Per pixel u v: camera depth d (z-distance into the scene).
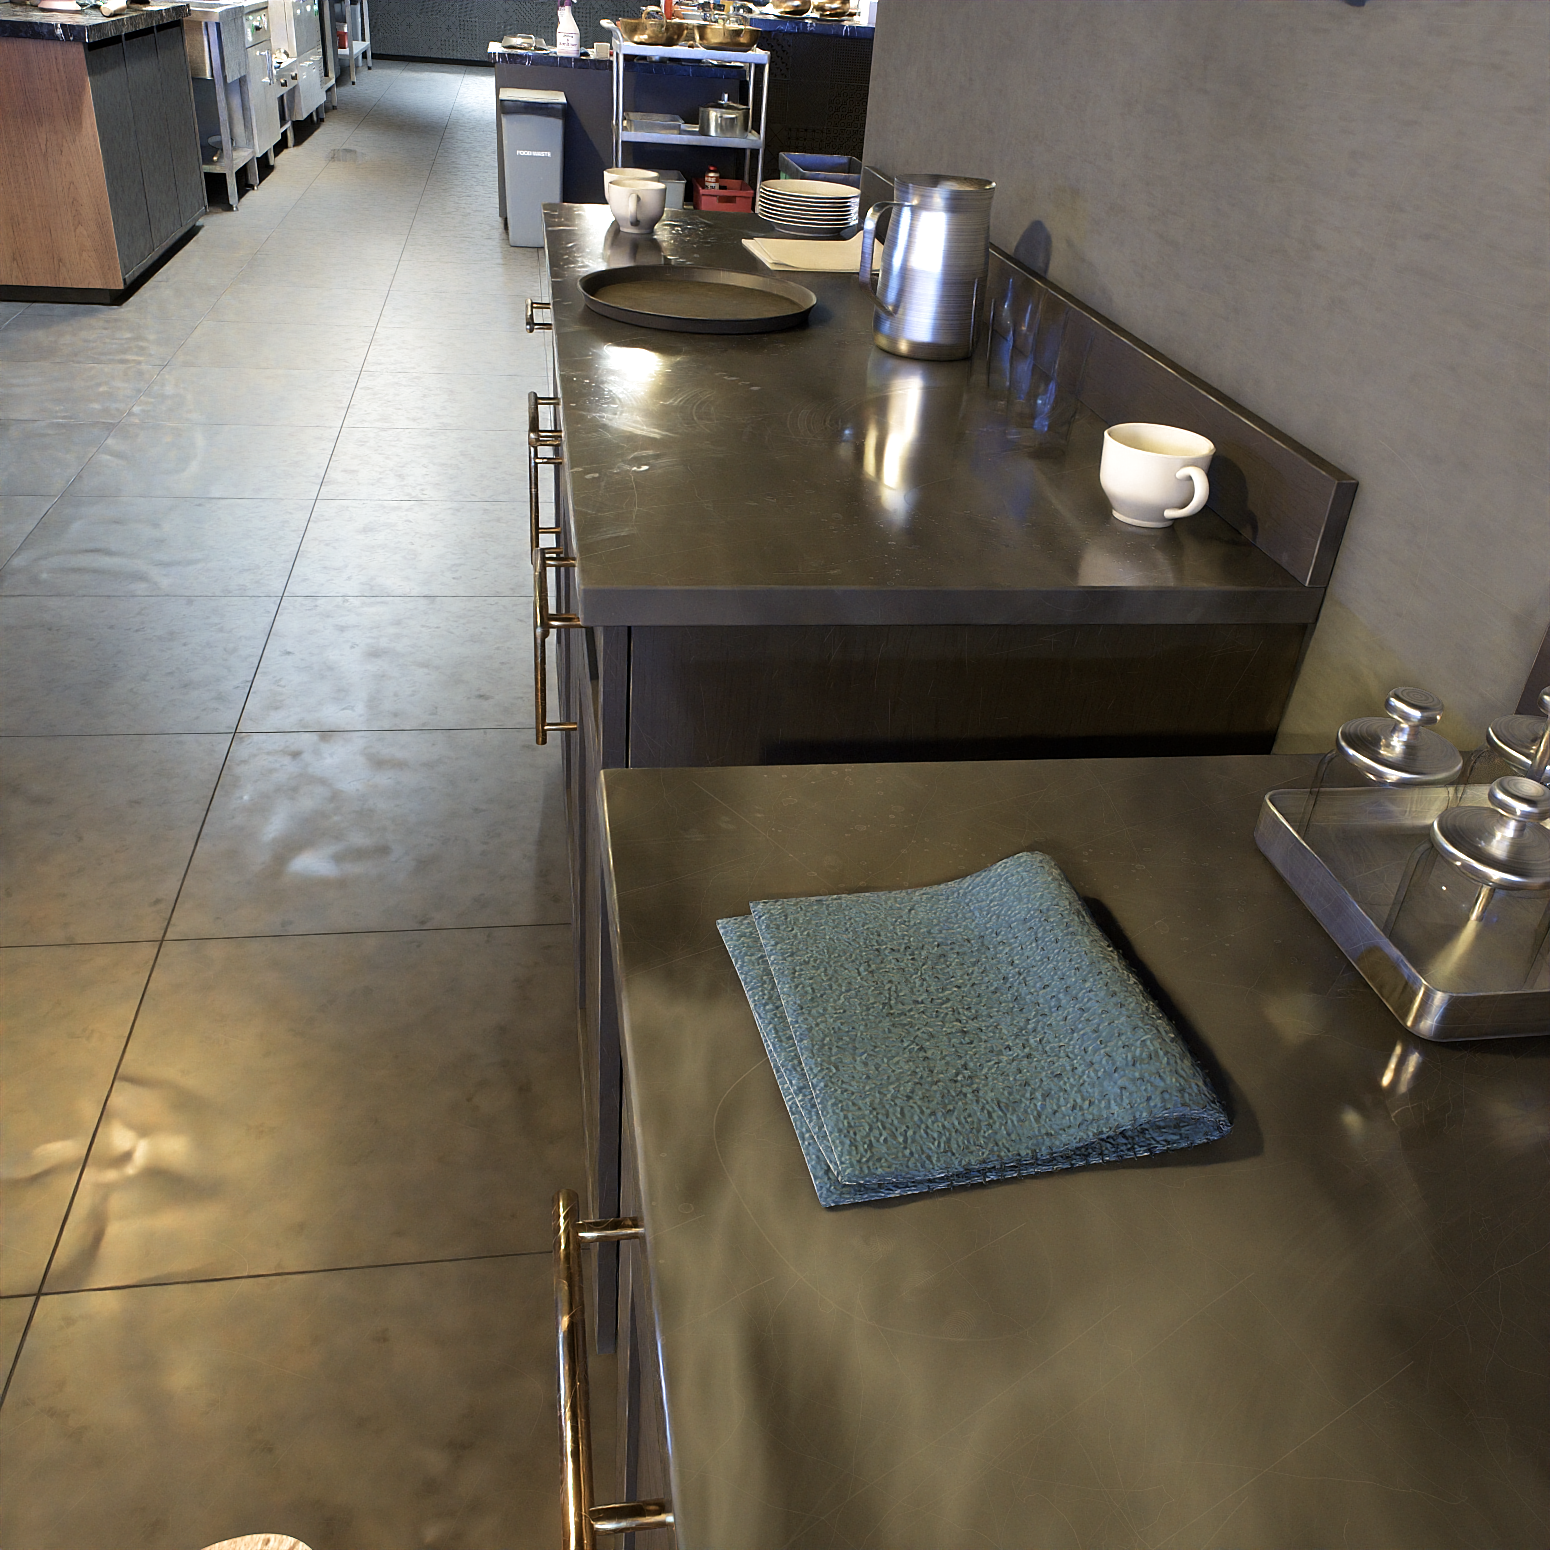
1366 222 0.935
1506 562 0.809
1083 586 0.958
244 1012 1.830
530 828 2.257
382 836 2.206
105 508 3.305
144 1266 1.478
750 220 2.165
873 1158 0.472
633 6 14.643
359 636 2.815
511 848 2.204
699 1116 0.496
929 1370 0.413
